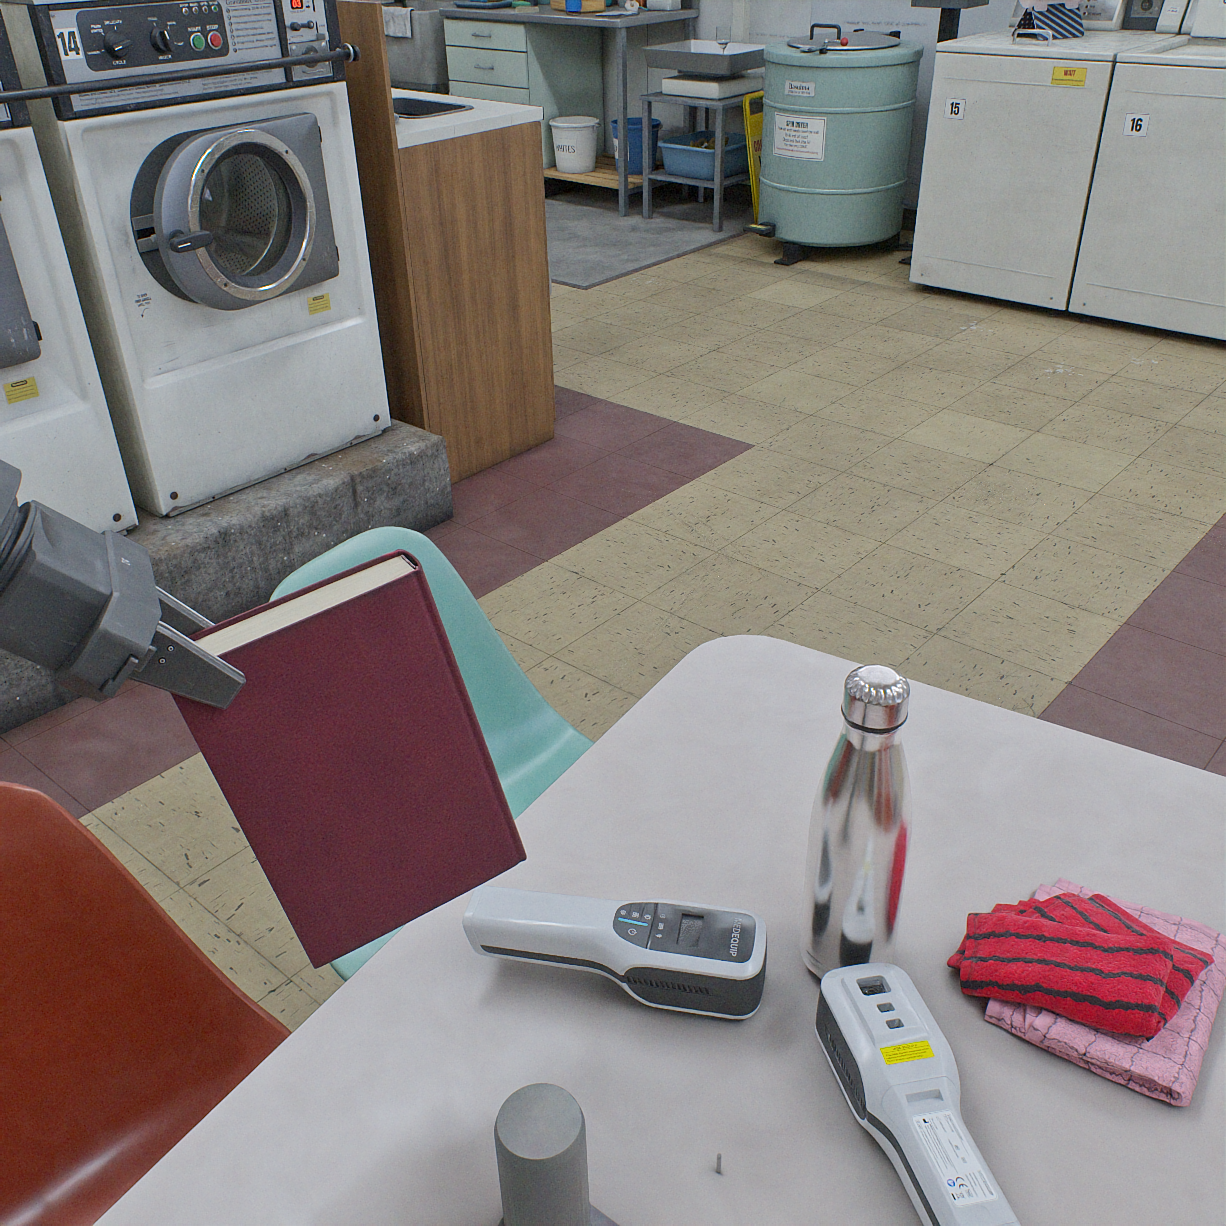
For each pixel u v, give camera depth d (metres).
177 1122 1.099
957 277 4.664
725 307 4.694
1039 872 0.963
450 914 0.936
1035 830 1.005
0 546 0.548
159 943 1.075
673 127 6.301
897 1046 0.755
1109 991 0.804
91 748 2.332
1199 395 3.791
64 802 2.195
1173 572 2.836
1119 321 4.436
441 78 6.544
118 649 0.554
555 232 5.774
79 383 2.400
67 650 0.561
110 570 0.583
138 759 2.299
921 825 1.013
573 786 1.066
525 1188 0.631
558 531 3.082
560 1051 0.824
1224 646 2.561
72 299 2.323
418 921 0.930
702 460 3.446
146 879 2.018
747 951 0.824
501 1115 0.641
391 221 2.925
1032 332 4.353
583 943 0.839
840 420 3.682
